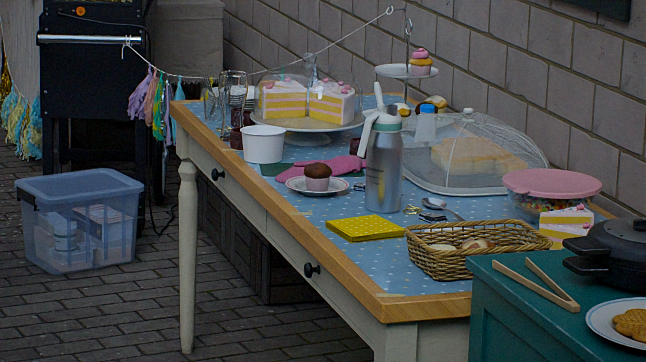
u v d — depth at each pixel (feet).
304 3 19.134
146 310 16.835
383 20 16.580
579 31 12.426
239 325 16.483
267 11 20.658
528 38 13.322
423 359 10.104
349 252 10.746
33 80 22.803
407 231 10.495
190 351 15.673
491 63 14.042
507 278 9.276
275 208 11.890
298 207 11.765
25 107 22.686
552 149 12.982
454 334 10.128
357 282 10.187
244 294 17.422
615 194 12.018
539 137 13.201
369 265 10.488
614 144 12.004
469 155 12.776
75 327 16.282
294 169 12.707
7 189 21.210
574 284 9.207
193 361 15.506
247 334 16.240
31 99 23.114
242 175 12.743
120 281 17.718
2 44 25.361
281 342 16.048
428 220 11.469
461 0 14.602
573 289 9.120
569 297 8.846
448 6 14.901
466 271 10.202
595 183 11.499
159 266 18.270
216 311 16.884
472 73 14.476
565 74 12.692
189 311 15.536
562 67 12.754
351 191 12.237
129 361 15.430
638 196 11.676
